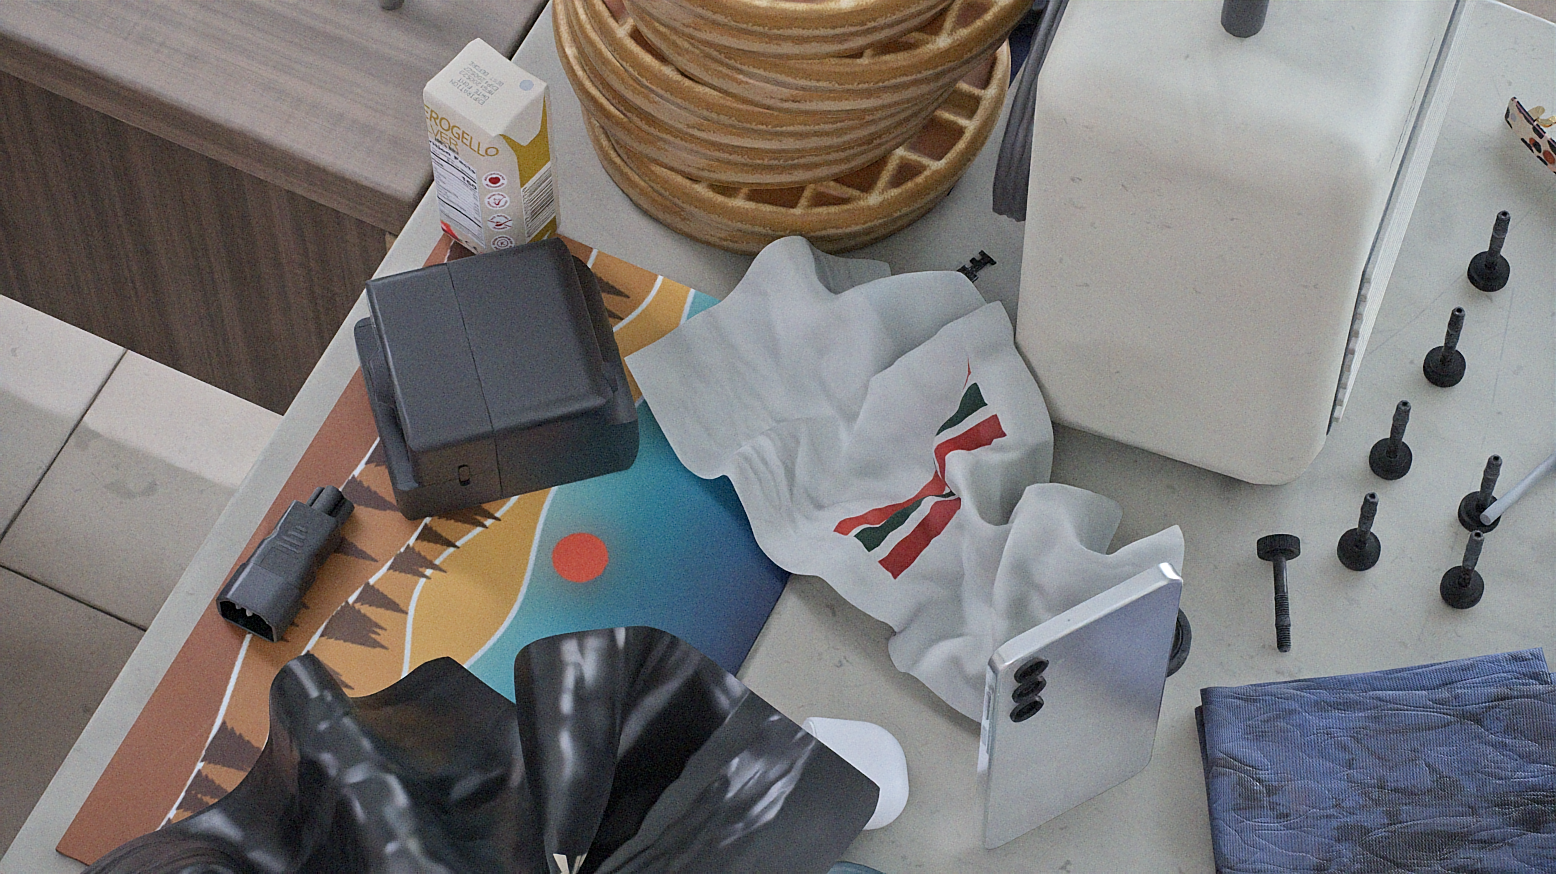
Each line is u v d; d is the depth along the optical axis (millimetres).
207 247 2485
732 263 1713
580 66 1695
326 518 1631
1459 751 1589
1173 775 1594
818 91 1594
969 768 1596
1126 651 1484
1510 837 1570
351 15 1783
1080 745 1535
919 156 1693
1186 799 1589
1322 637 1624
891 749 1578
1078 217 1510
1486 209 1726
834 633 1626
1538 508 1653
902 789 1573
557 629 1624
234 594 1608
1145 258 1518
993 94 1709
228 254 2480
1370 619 1628
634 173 1713
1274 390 1564
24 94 2430
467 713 1598
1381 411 1676
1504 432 1671
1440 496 1656
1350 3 1472
